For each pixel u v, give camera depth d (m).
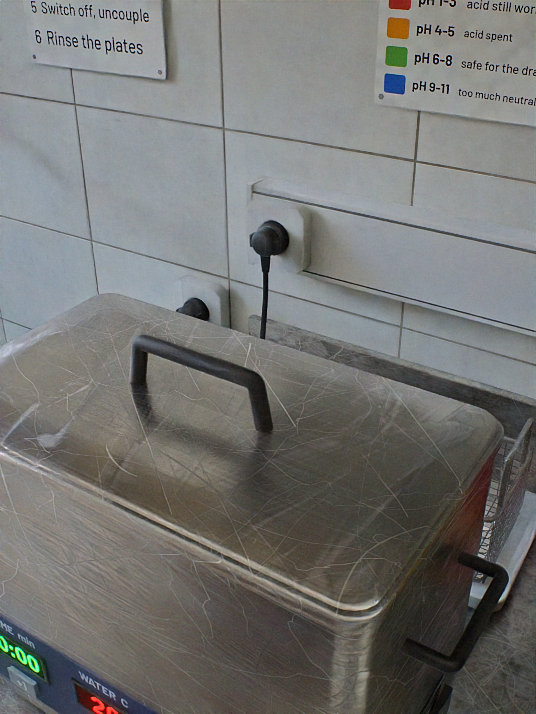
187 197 1.048
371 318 0.970
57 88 1.092
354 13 0.814
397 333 0.957
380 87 0.827
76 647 0.541
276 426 0.483
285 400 0.507
